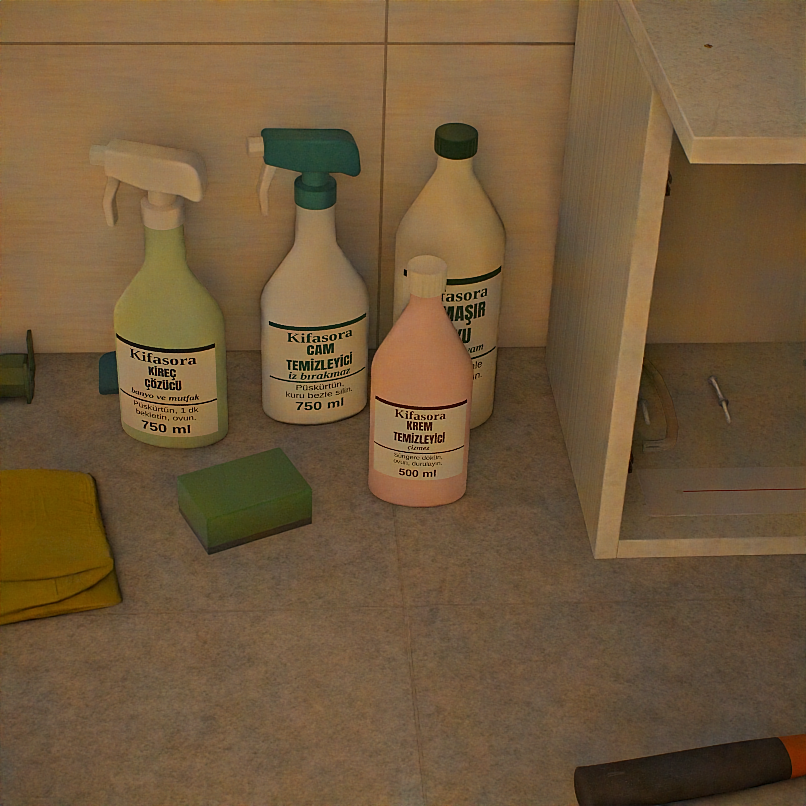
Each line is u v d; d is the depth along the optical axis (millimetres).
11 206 1471
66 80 1408
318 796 1143
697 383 1522
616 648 1268
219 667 1239
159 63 1405
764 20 1172
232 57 1407
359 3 1388
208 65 1409
